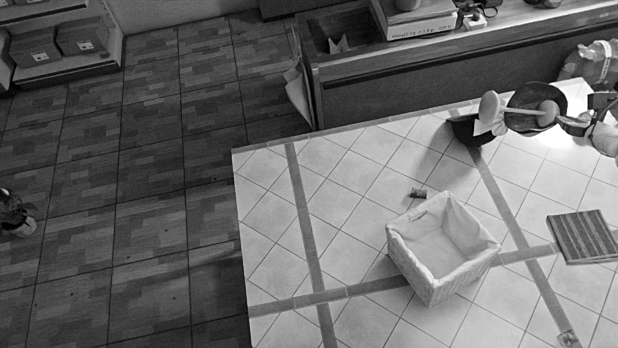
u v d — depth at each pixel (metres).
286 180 1.863
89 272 2.625
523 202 1.690
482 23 2.240
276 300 1.573
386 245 1.649
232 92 3.362
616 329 1.404
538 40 2.332
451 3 2.230
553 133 1.856
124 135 3.225
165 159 3.056
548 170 1.758
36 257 2.719
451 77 2.456
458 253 1.582
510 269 1.549
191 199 2.843
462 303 1.500
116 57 3.591
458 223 1.526
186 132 3.178
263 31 3.742
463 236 1.521
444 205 1.518
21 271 2.674
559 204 1.670
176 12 3.833
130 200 2.892
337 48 2.549
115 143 3.190
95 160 3.118
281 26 3.755
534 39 2.325
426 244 1.621
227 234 2.670
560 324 1.430
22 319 2.499
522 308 1.470
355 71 2.280
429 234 1.626
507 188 1.731
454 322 1.468
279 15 3.773
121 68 3.660
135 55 3.739
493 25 2.277
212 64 3.570
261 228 1.745
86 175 3.048
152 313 2.439
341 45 2.644
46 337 2.424
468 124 1.725
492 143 1.860
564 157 1.784
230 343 2.303
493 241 1.390
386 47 2.267
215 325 2.364
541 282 1.512
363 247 1.654
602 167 1.740
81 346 2.376
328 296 1.562
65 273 2.635
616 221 1.608
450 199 1.508
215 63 3.573
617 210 1.632
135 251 2.670
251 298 1.587
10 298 2.580
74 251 2.715
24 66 3.542
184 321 2.394
